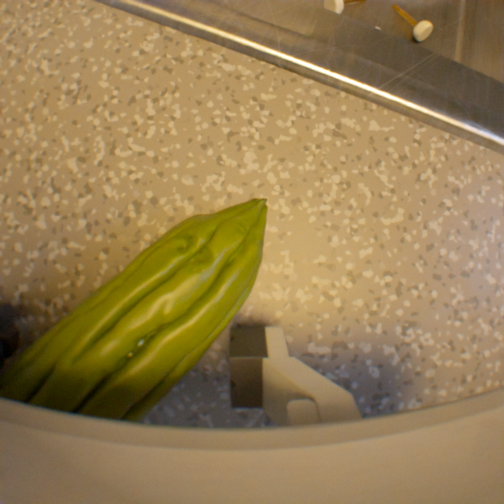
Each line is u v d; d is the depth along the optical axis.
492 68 0.313
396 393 0.103
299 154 0.135
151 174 0.122
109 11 0.147
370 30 0.162
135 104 0.132
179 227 0.094
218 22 0.149
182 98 0.136
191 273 0.082
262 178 0.129
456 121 0.148
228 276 0.087
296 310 0.111
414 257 0.125
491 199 0.140
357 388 0.102
